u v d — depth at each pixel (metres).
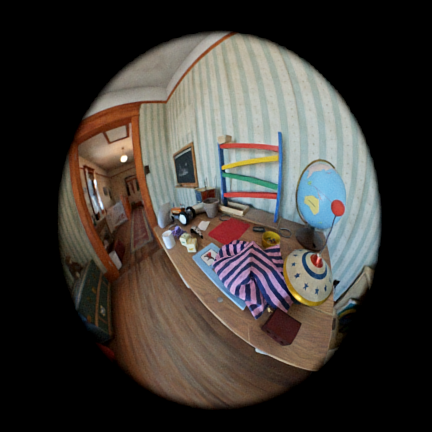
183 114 0.800
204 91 0.513
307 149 0.311
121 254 1.310
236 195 0.630
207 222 0.610
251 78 0.274
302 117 0.244
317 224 0.251
